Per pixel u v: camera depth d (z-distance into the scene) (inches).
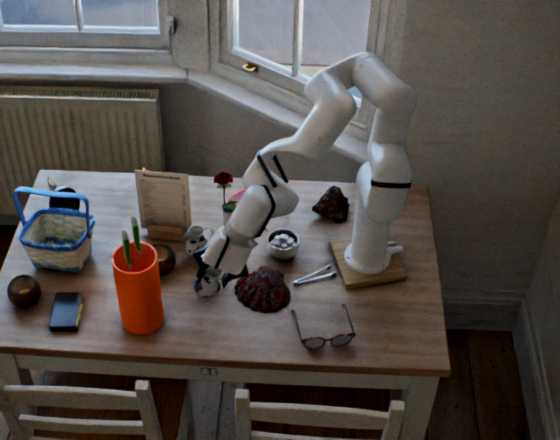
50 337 83.34
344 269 90.01
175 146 126.79
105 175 101.98
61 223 91.46
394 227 95.99
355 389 93.54
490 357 119.62
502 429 110.57
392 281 89.68
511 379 116.74
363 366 81.45
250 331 84.47
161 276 89.81
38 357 84.63
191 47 114.29
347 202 97.48
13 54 117.02
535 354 111.22
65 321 83.95
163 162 125.41
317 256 92.40
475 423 111.36
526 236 111.48
